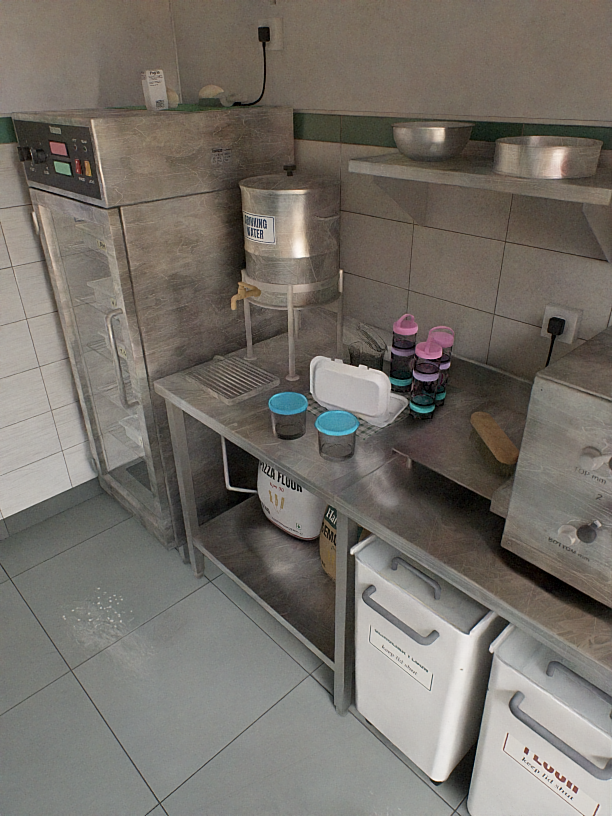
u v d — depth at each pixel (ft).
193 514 6.965
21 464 7.956
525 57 4.418
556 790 3.822
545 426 3.226
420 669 4.474
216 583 7.412
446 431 4.802
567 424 3.123
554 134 4.440
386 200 5.807
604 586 3.314
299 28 5.867
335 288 5.938
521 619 3.428
